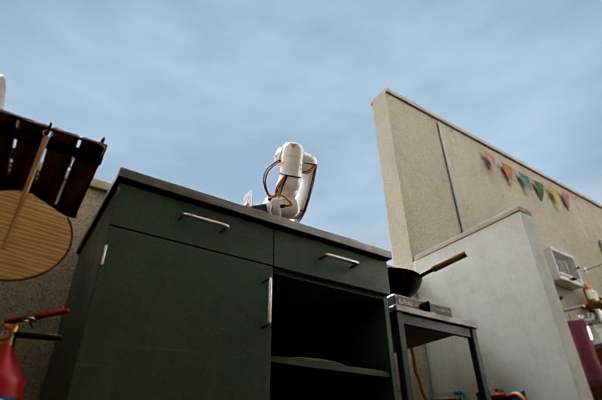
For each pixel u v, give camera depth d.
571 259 3.607
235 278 1.225
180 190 1.234
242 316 1.184
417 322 1.595
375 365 1.474
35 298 1.439
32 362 1.355
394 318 1.553
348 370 1.331
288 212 1.600
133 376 0.968
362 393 1.486
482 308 2.125
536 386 1.811
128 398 0.943
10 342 0.837
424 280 2.483
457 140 3.657
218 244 1.246
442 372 2.206
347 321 1.662
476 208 3.314
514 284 2.023
